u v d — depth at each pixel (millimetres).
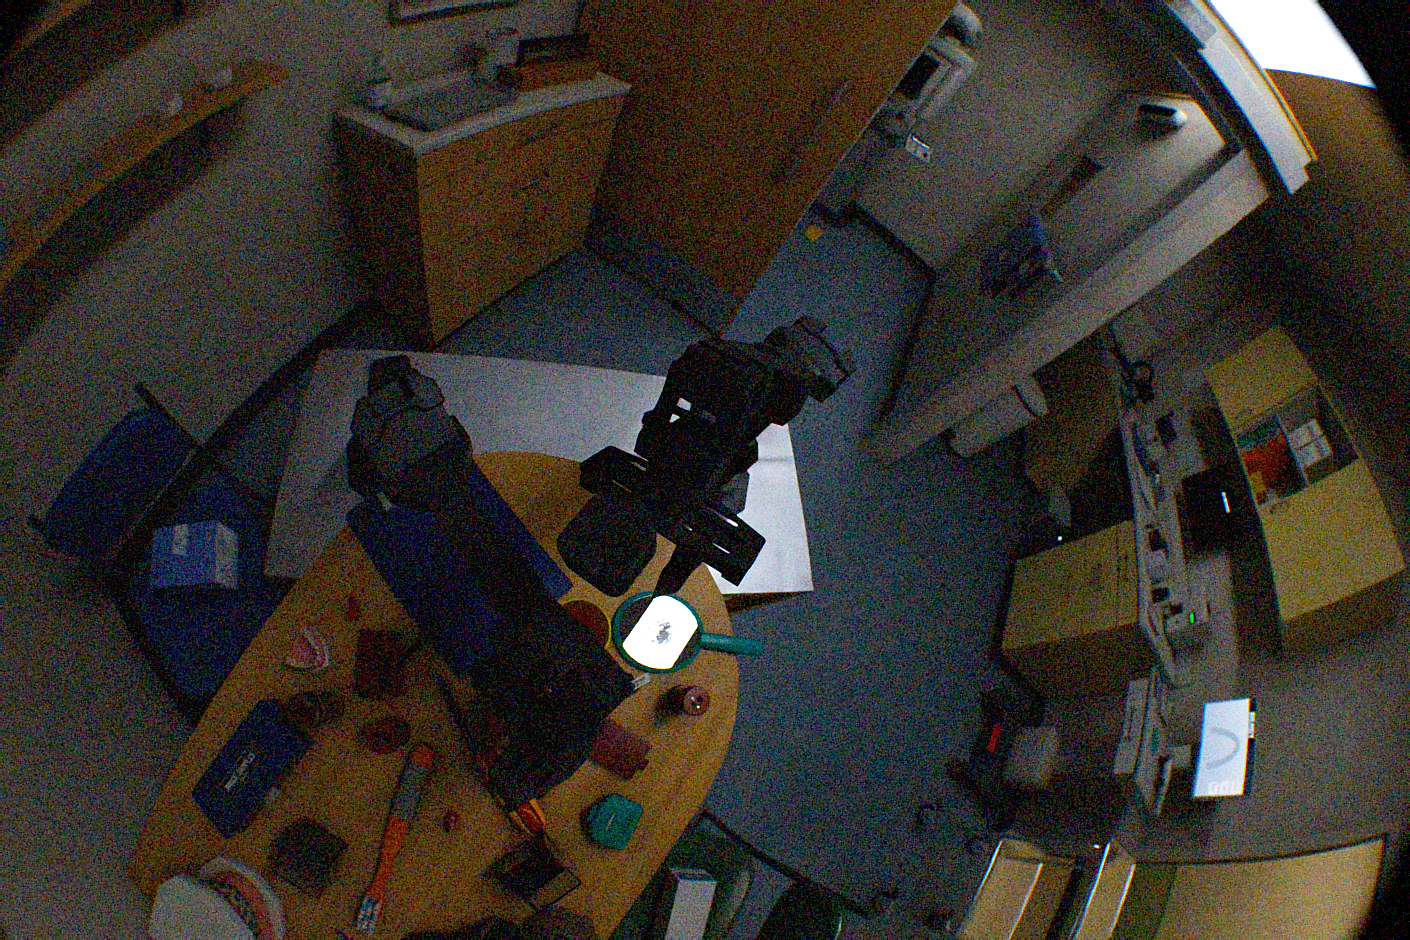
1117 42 879
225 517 704
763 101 1093
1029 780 1406
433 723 552
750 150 1260
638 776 622
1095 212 1112
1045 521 2279
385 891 423
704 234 1627
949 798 1598
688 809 624
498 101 846
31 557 362
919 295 2964
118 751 390
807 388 324
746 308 2169
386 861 435
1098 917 627
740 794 1353
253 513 780
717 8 873
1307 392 667
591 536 259
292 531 623
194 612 611
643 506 283
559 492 740
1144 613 1164
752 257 1603
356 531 600
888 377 2387
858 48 813
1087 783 1326
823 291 2477
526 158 1080
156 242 488
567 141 1158
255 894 310
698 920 692
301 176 782
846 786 1478
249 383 1096
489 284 1444
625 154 1486
